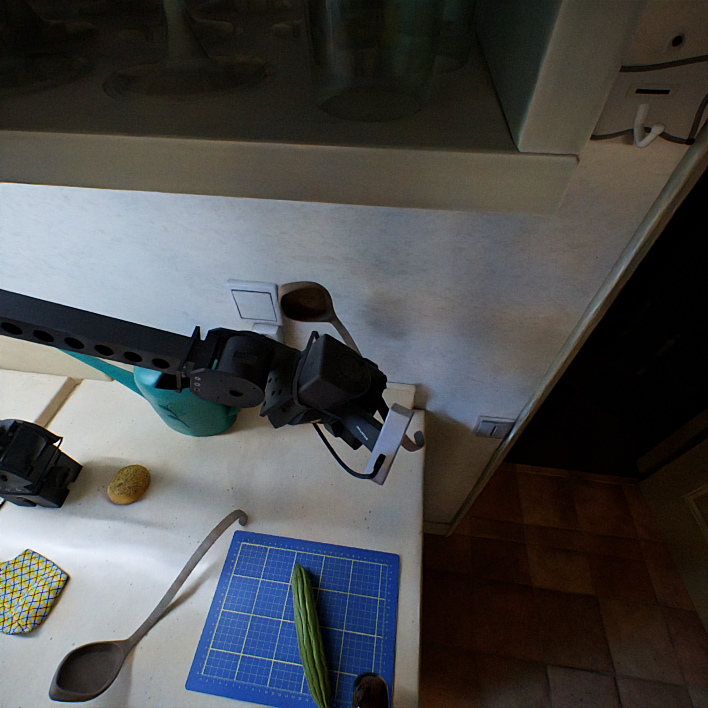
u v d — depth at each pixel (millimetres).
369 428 427
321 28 212
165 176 120
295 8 256
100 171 122
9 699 539
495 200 112
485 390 770
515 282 559
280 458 773
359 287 608
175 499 721
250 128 115
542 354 667
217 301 679
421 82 144
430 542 1495
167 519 697
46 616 599
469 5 239
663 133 385
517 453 1736
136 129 115
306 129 114
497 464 982
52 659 568
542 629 1312
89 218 578
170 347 386
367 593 617
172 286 665
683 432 1449
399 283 590
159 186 123
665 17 328
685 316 1732
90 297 719
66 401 894
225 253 593
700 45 338
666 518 1474
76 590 625
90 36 203
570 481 1650
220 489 733
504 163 103
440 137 109
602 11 78
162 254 612
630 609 1347
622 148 408
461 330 650
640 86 359
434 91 137
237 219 543
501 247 518
